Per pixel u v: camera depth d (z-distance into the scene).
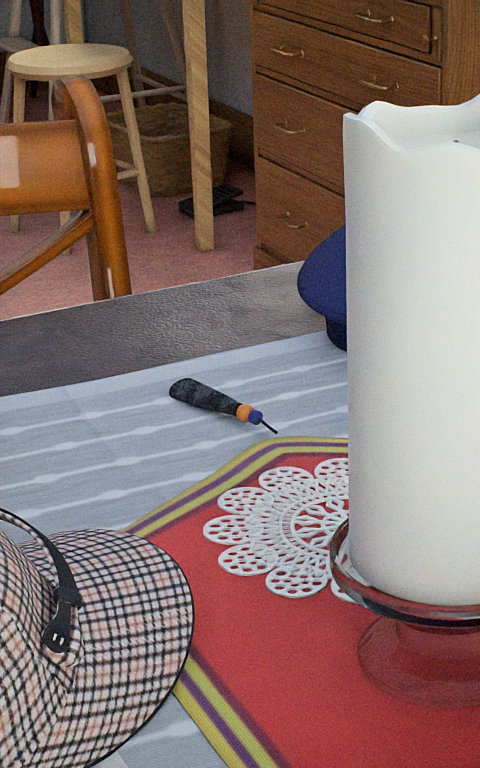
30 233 3.864
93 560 0.726
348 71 2.848
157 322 1.115
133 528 0.824
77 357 1.058
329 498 0.846
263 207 3.307
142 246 3.737
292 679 0.689
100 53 3.692
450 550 0.631
